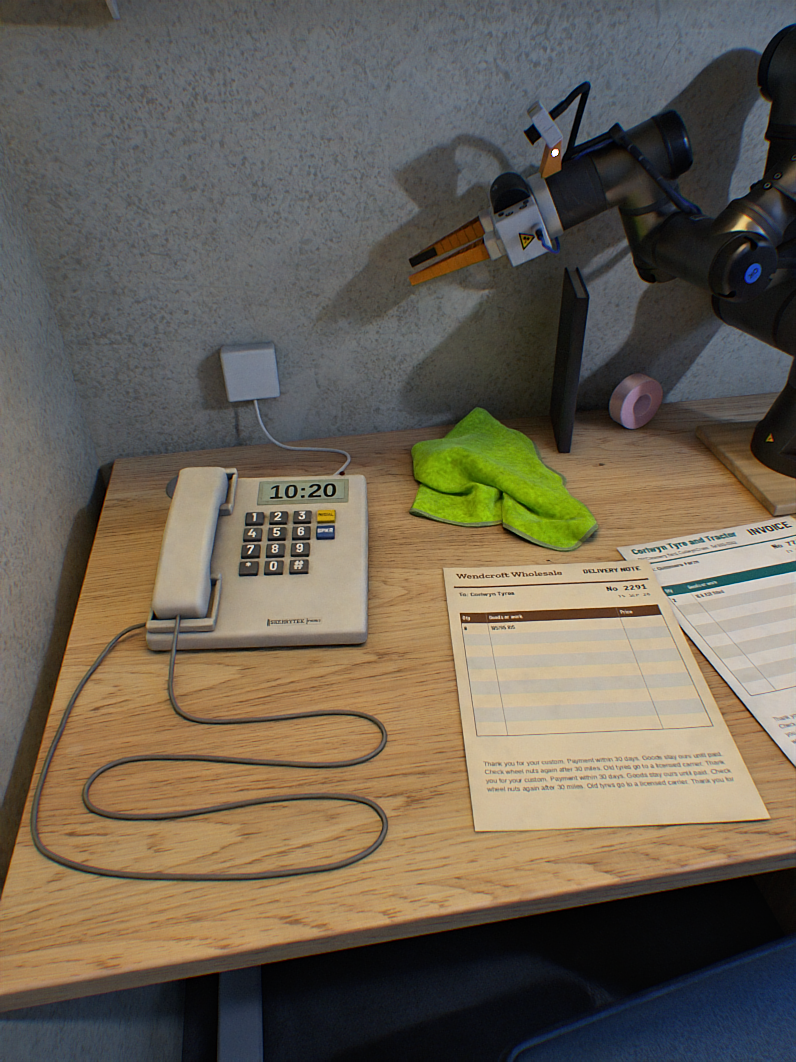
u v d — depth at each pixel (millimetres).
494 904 500
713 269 721
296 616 691
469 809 556
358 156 835
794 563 775
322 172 838
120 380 936
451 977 1146
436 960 1166
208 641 683
